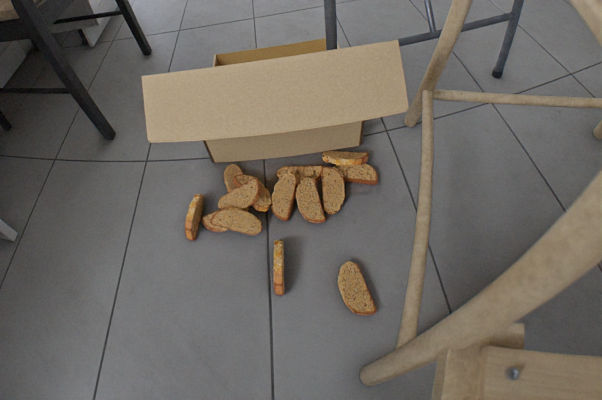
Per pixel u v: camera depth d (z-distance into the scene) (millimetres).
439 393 127
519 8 579
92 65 1220
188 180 700
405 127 670
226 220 557
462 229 425
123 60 1205
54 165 801
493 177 481
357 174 594
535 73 641
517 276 114
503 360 119
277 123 386
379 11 1095
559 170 421
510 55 727
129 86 1061
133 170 753
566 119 499
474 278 345
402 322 257
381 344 315
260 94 399
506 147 521
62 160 816
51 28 1309
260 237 543
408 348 200
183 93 420
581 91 533
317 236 515
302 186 596
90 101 804
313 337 355
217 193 655
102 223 625
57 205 679
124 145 833
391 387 255
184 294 463
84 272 518
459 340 143
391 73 369
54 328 409
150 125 419
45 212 662
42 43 695
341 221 528
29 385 308
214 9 1390
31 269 524
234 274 485
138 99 994
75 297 469
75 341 388
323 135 655
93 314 437
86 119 953
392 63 372
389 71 370
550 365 98
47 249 570
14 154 856
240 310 422
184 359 356
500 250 362
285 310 406
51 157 829
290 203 575
